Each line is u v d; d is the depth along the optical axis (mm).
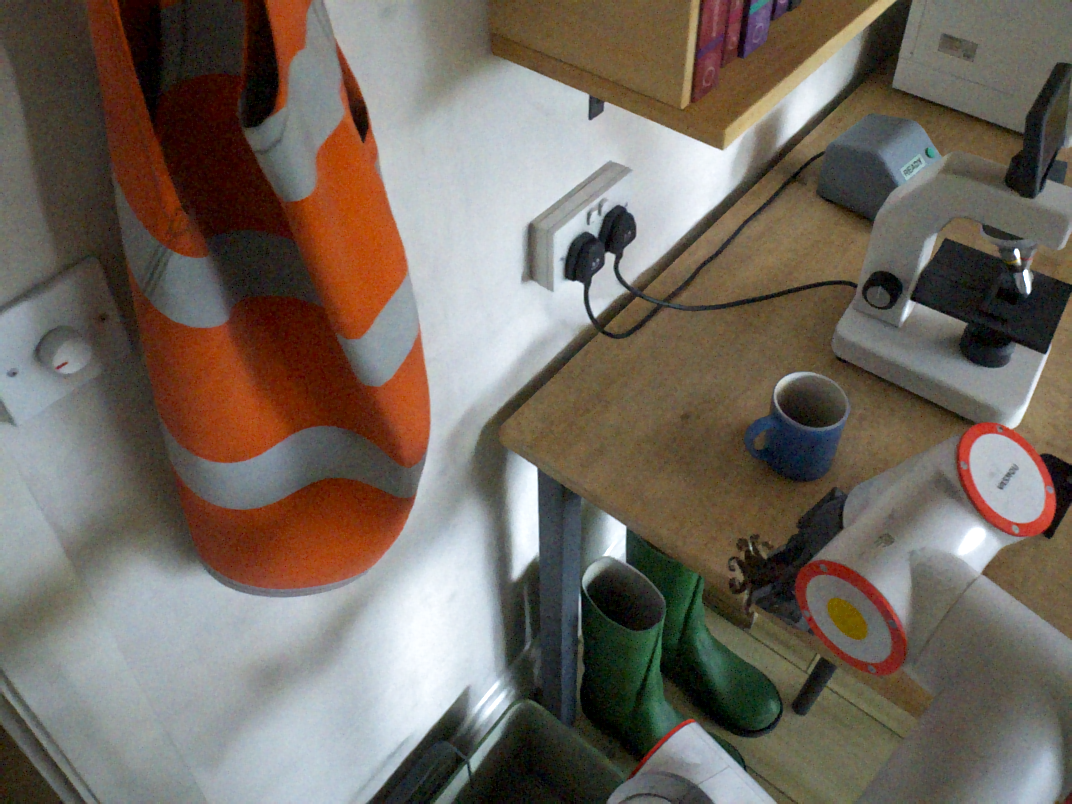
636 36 761
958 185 1057
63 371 614
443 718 1417
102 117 596
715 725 1610
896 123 1432
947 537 636
